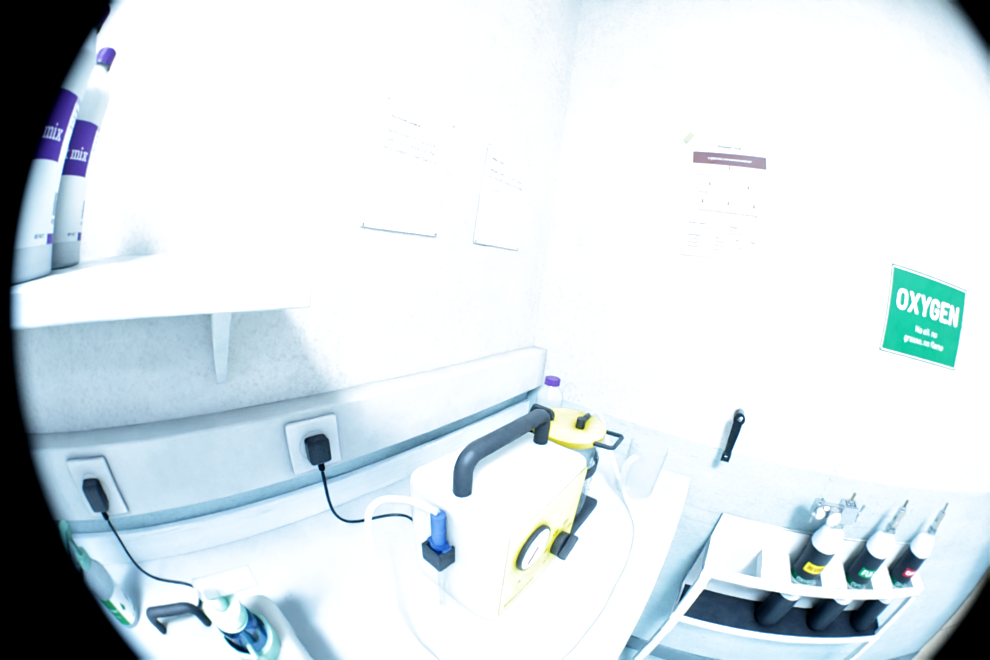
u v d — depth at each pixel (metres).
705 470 0.689
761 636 0.415
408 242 0.529
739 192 0.622
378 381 0.522
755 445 0.621
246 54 0.204
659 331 0.752
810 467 0.536
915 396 0.372
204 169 0.222
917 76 0.231
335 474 0.462
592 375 0.855
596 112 0.798
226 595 0.107
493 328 0.778
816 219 0.525
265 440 0.313
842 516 0.406
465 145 0.581
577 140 0.837
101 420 0.107
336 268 0.426
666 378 0.746
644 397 0.778
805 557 0.443
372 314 0.496
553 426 0.513
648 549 0.466
